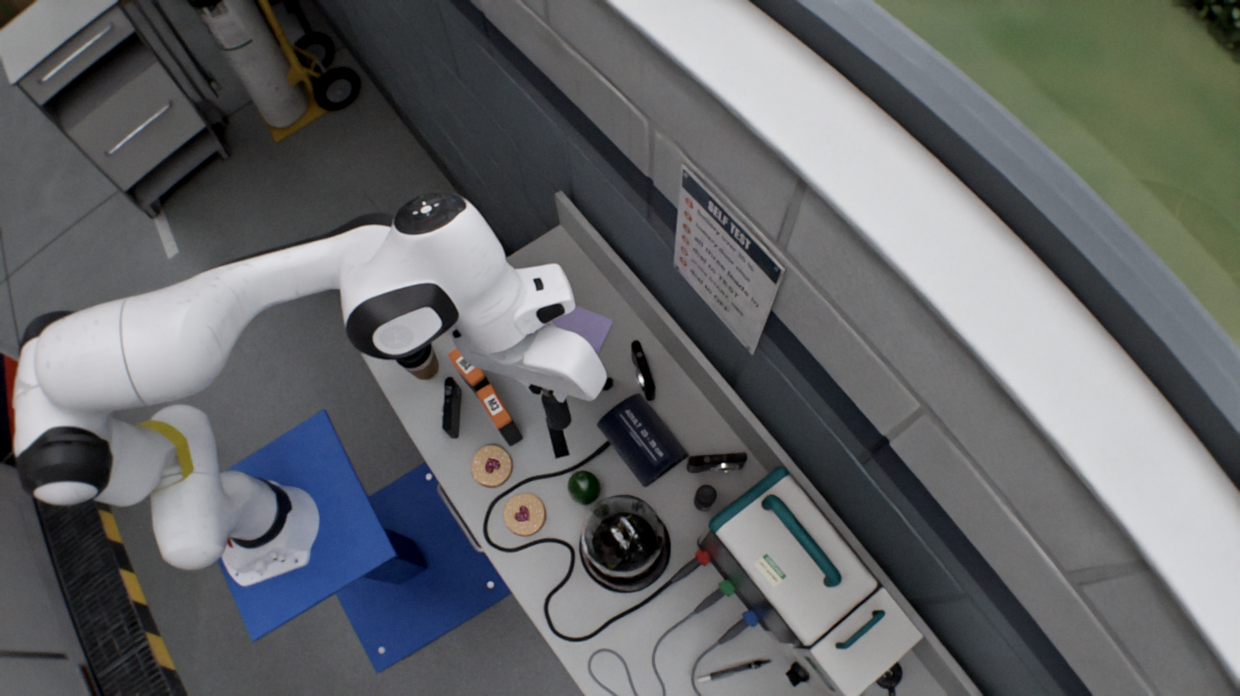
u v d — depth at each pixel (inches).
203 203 95.83
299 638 71.87
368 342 25.33
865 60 22.34
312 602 45.76
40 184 100.24
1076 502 19.99
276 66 90.25
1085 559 21.00
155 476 30.94
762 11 25.26
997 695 34.16
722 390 42.22
